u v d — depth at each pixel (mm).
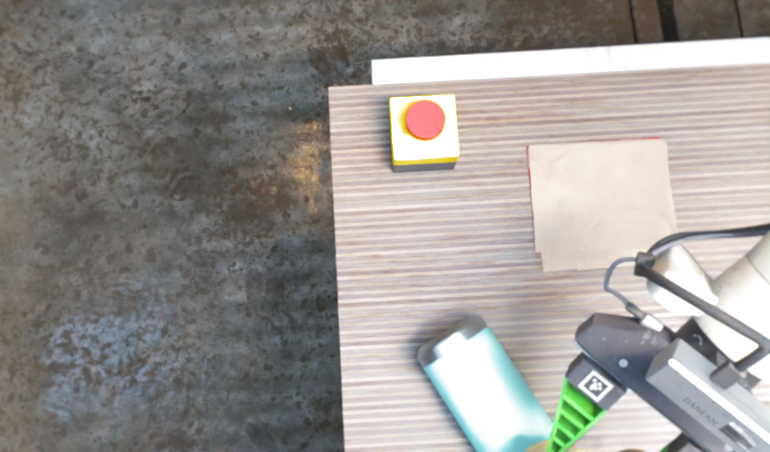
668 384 440
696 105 797
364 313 762
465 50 1754
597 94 801
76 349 1637
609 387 533
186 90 1746
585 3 1771
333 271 1661
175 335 1640
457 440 737
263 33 1770
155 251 1676
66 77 1757
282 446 1592
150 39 1771
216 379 1621
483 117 799
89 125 1734
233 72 1753
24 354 1637
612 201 771
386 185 786
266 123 1728
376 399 745
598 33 1757
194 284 1660
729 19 1758
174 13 1783
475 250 772
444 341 680
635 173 775
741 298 468
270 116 1731
